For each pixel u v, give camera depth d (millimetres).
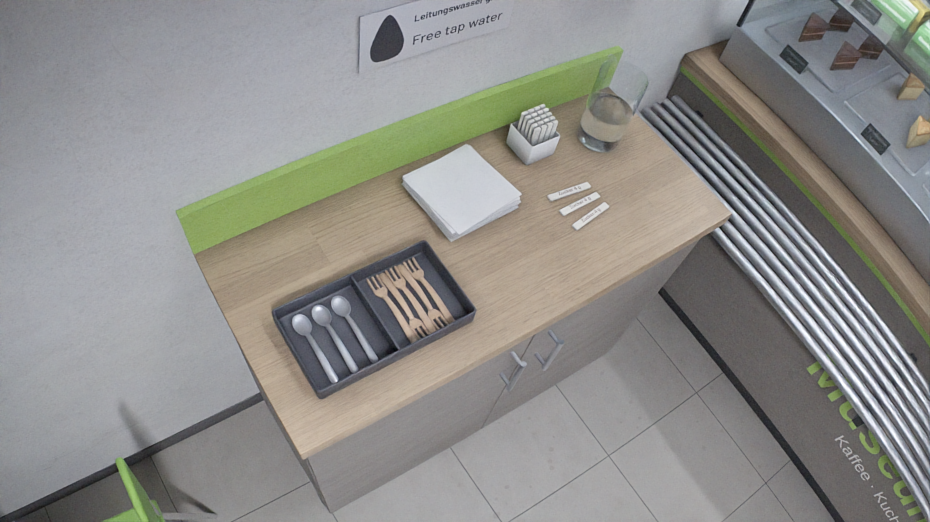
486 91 1269
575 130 1408
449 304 1144
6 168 757
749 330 1897
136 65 773
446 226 1198
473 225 1220
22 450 1338
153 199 995
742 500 1917
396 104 1162
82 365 1233
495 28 1125
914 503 1484
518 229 1250
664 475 1942
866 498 1675
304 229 1195
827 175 1452
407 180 1241
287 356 1062
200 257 1138
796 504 1921
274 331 1082
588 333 1579
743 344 1947
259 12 824
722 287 1927
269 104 981
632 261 1242
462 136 1331
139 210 995
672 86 1739
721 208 1344
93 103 776
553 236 1251
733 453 2001
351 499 1665
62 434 1398
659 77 1658
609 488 1904
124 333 1238
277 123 1027
